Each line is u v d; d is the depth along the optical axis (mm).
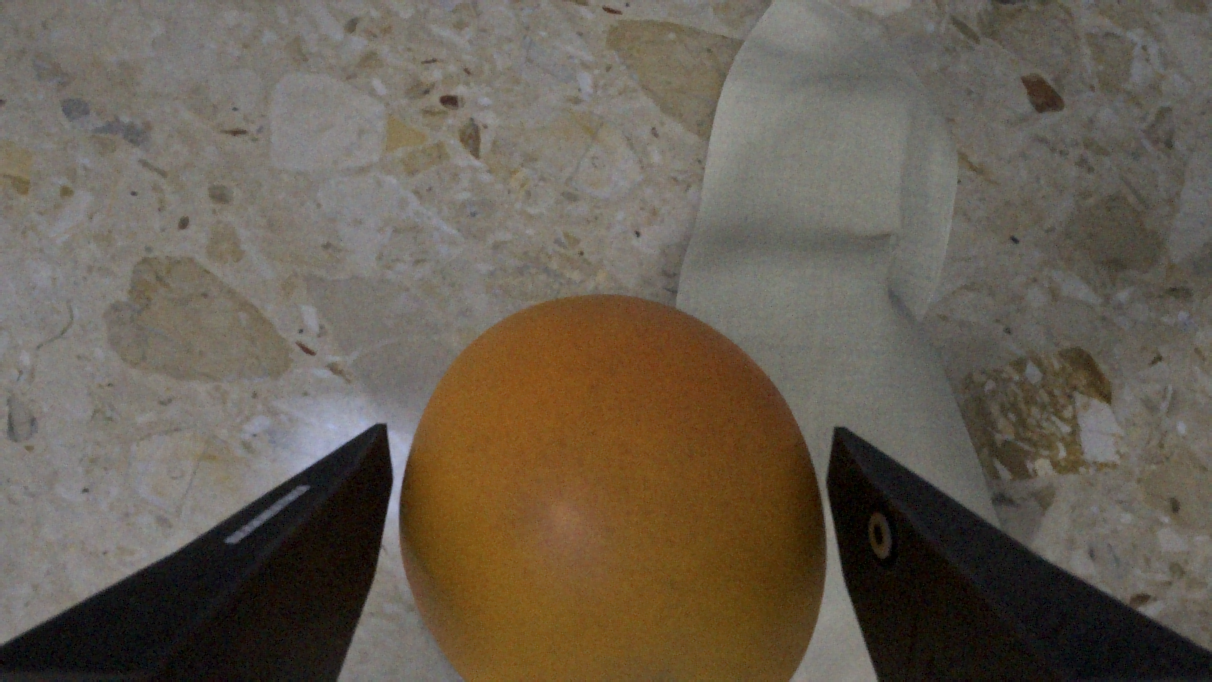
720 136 279
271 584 90
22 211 275
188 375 272
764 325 263
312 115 282
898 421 257
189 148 279
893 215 262
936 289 284
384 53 285
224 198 278
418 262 279
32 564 265
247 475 270
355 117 282
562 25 288
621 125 285
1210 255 289
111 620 77
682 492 104
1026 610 80
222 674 82
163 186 278
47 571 265
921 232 284
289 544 93
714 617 104
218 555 89
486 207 281
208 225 277
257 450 271
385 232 279
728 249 270
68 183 277
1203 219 290
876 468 111
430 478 114
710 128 287
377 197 280
